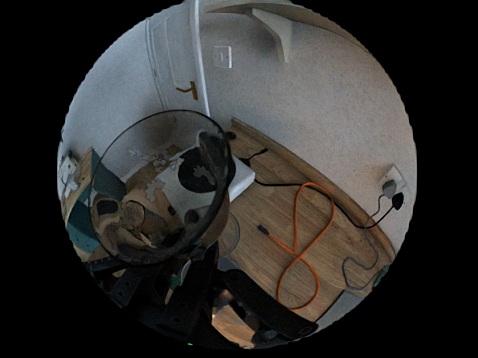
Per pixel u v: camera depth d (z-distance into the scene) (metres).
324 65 0.207
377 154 0.222
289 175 0.458
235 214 0.387
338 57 0.164
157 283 0.059
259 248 0.332
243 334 0.172
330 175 0.392
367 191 0.295
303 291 0.248
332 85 0.228
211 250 0.085
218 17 0.248
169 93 0.973
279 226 0.364
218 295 0.055
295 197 0.412
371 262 0.239
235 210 0.394
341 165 0.339
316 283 0.256
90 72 0.325
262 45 0.272
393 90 0.083
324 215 0.372
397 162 0.169
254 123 0.523
